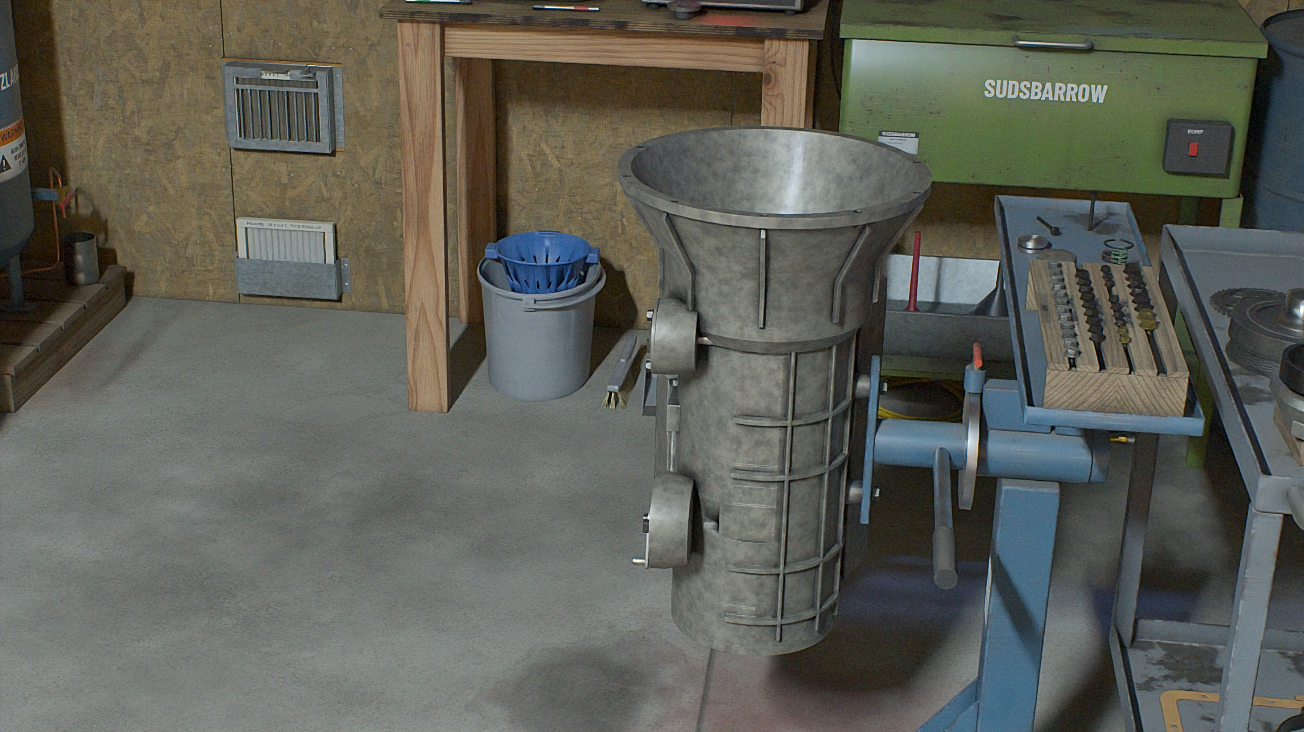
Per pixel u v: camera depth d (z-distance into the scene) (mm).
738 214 2343
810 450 2568
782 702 3212
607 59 3951
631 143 4567
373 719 3141
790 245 2374
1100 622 3477
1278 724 2899
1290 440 2219
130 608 3453
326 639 3368
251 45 4592
